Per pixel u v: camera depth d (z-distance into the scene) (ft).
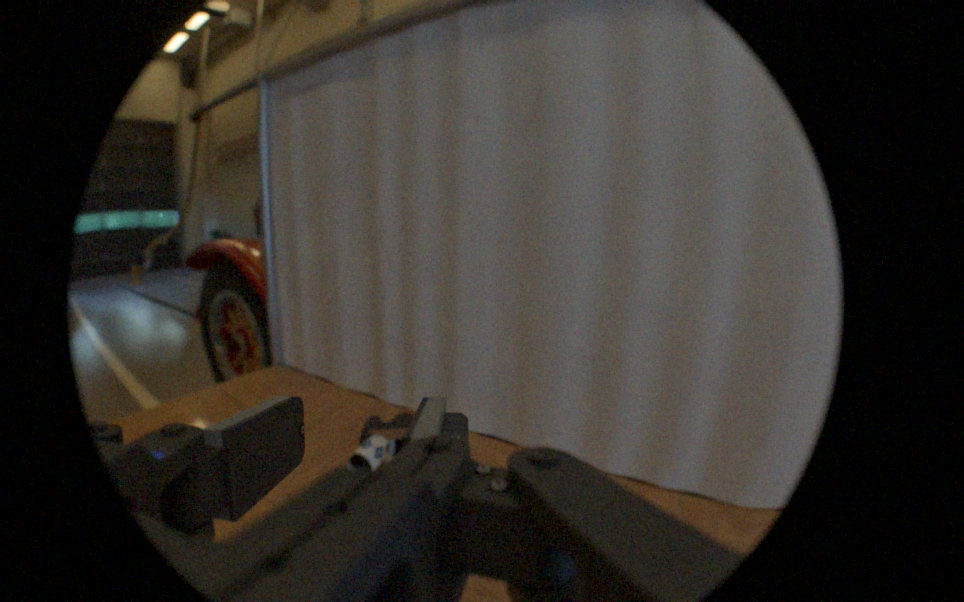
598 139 1.687
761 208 1.379
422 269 2.351
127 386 7.560
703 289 1.556
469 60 1.929
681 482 1.743
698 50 1.367
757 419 1.498
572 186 1.778
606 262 1.781
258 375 3.138
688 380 1.651
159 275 27.005
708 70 1.365
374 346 2.738
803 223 1.275
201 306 6.733
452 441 0.208
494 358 2.218
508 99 1.880
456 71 1.980
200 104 23.747
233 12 19.072
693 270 1.569
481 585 1.260
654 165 1.574
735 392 1.554
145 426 2.142
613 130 1.647
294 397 0.332
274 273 3.246
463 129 2.024
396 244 2.443
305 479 1.831
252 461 0.256
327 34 19.579
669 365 1.700
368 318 2.729
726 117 1.373
